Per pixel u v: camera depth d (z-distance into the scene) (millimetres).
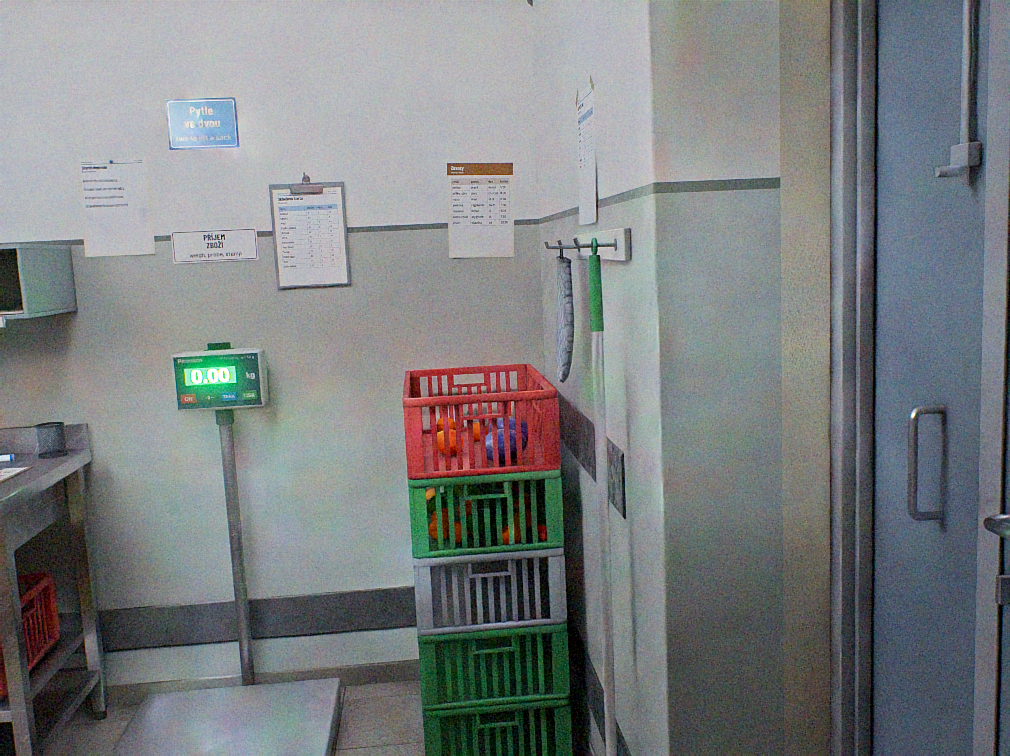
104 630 2973
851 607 1593
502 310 2968
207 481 2949
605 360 2000
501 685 2549
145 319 2865
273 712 2704
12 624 2336
